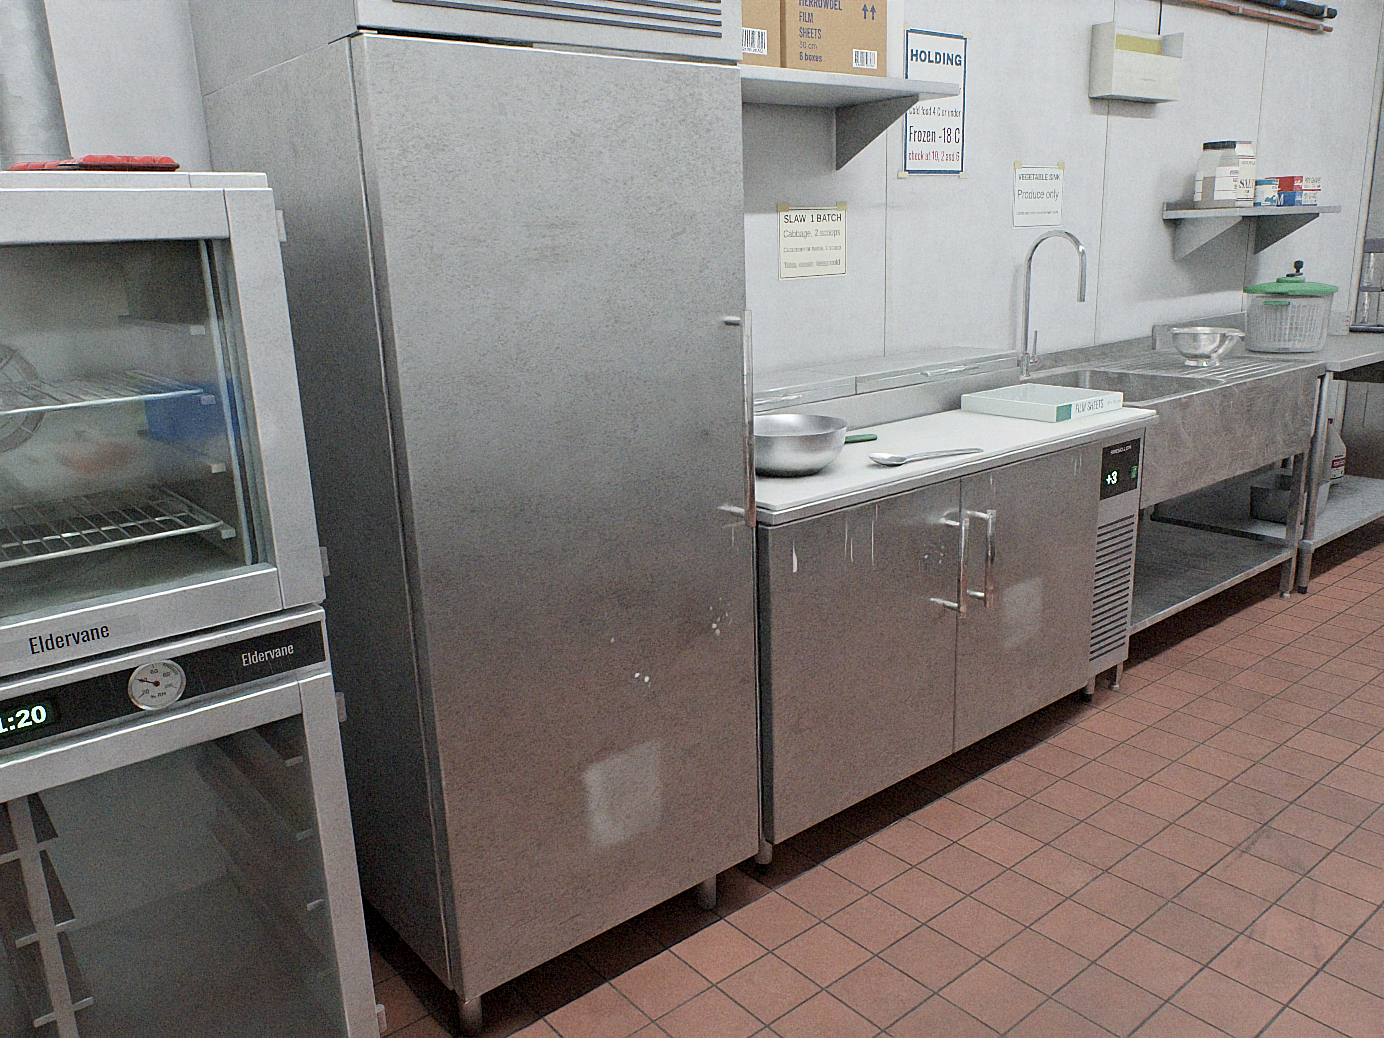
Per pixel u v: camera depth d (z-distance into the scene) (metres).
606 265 1.779
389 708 1.872
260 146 1.839
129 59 1.947
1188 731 3.093
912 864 2.497
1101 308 4.138
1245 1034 1.942
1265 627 3.851
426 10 1.514
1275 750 2.966
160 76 1.983
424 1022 2.047
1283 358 4.003
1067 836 2.588
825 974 2.139
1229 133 4.525
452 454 1.662
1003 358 3.298
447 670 1.724
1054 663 2.937
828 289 3.182
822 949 2.213
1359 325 4.810
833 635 2.327
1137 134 4.083
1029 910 2.314
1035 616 2.833
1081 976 2.106
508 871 1.872
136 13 1.941
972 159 3.494
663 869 2.112
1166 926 2.246
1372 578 4.322
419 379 1.605
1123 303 4.233
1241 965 2.121
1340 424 5.855
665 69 1.784
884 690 2.477
